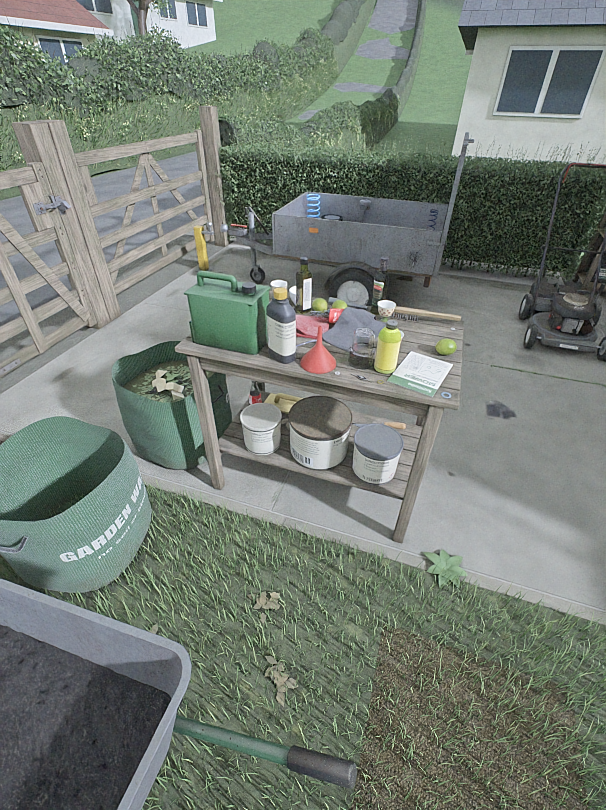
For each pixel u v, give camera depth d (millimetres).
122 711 791
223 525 1690
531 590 1520
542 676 1259
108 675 848
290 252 3155
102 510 1318
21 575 1431
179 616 1425
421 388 1228
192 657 1325
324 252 3068
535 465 2018
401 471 1676
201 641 1363
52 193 2413
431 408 1216
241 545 1624
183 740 1159
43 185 2349
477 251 3836
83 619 824
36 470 1610
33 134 2257
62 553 1297
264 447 1705
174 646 759
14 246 2271
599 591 1521
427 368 1314
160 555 1600
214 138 3901
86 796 694
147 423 1761
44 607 862
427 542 1672
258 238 3703
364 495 1856
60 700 819
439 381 1258
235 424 1887
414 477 1412
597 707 1235
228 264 4119
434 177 3602
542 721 1201
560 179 3172
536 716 1210
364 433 1606
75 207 2610
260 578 1525
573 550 1653
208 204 4237
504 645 1367
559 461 2041
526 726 1188
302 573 1555
